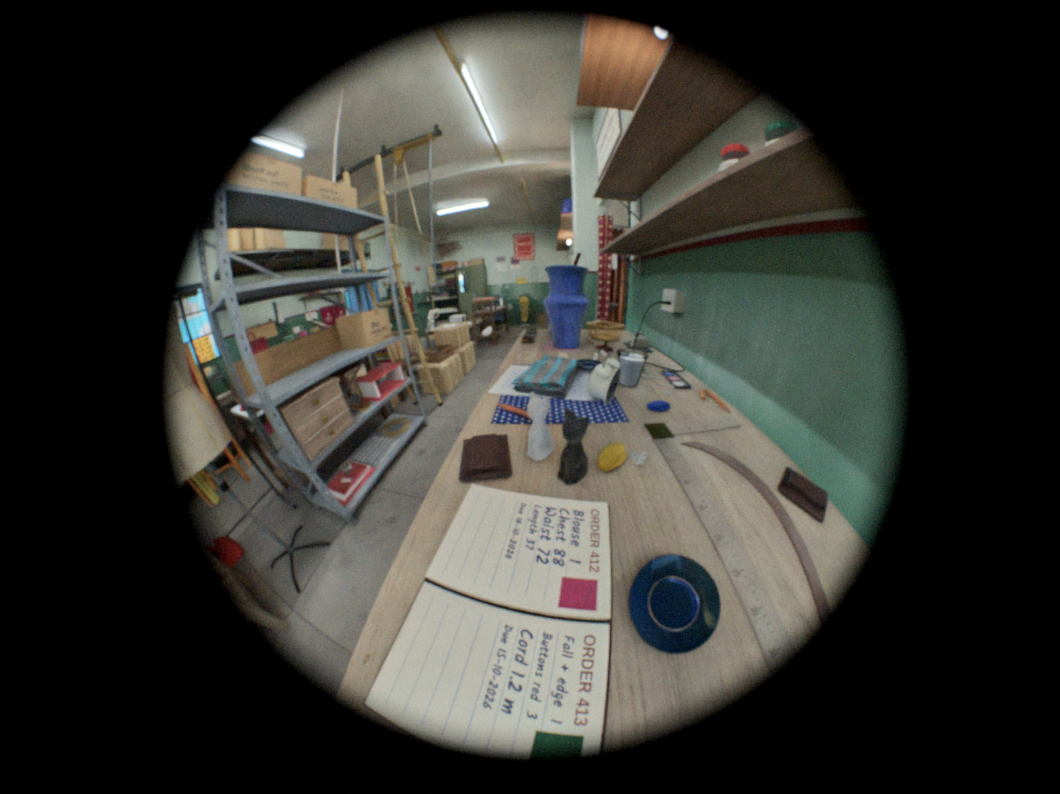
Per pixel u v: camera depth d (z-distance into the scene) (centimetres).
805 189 10.1
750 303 35.7
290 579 43.8
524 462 33.1
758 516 17.9
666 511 22.7
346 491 92.1
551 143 175.6
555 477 30.1
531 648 10.3
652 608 12.5
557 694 6.6
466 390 246.2
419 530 21.3
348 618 41.6
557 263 579.1
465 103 98.1
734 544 15.6
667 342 80.7
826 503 12.9
